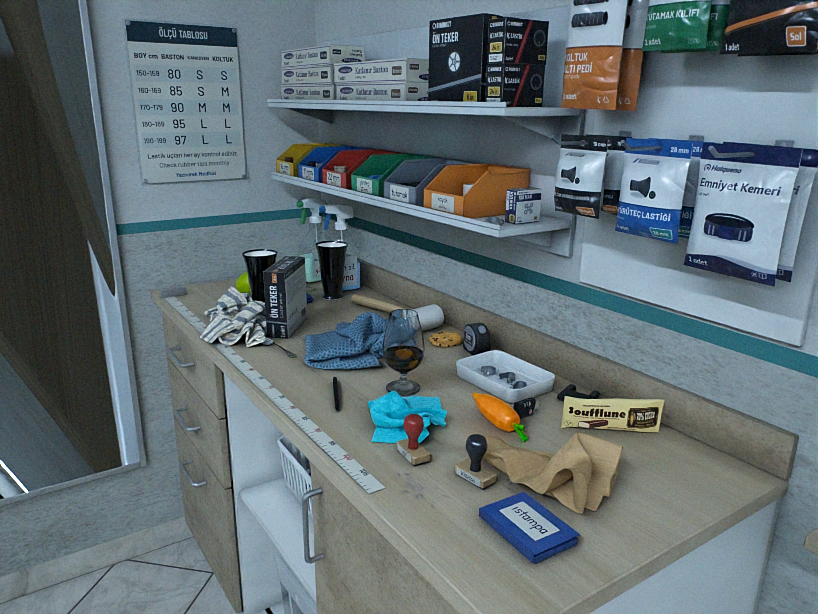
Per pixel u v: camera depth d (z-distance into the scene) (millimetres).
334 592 1084
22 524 1824
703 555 860
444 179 1302
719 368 1015
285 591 1740
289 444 1625
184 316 1611
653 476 946
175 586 1920
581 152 1028
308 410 1134
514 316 1396
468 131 1401
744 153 817
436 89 1259
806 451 924
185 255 1884
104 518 1953
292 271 1478
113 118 1688
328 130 1930
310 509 1460
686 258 917
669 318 1076
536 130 1158
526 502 853
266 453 1594
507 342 1401
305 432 1057
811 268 865
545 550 770
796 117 850
